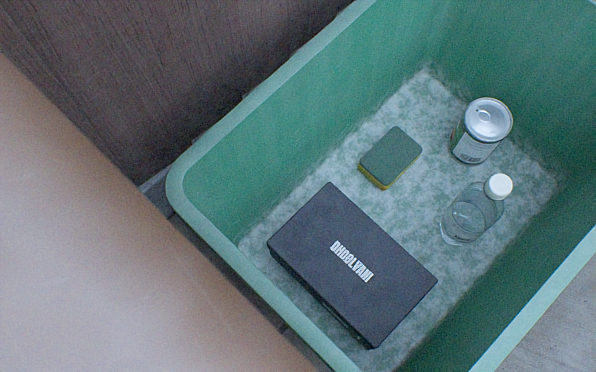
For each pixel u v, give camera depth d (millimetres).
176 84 742
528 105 964
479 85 1018
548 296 640
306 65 725
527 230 968
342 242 915
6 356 97
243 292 980
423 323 963
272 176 901
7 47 484
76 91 605
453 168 1044
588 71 830
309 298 973
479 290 899
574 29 799
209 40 715
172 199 668
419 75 1098
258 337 117
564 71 861
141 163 819
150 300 109
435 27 981
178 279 117
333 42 738
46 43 525
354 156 1049
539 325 968
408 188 1032
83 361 98
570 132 937
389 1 781
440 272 988
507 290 754
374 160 1012
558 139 968
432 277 900
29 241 105
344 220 926
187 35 677
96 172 126
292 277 983
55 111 134
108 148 731
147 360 100
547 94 917
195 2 639
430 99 1084
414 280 898
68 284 103
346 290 893
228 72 806
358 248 912
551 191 1033
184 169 679
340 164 1044
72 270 105
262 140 781
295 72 718
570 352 955
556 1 789
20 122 125
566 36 816
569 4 778
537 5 816
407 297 891
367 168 1007
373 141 1058
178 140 839
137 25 588
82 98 620
